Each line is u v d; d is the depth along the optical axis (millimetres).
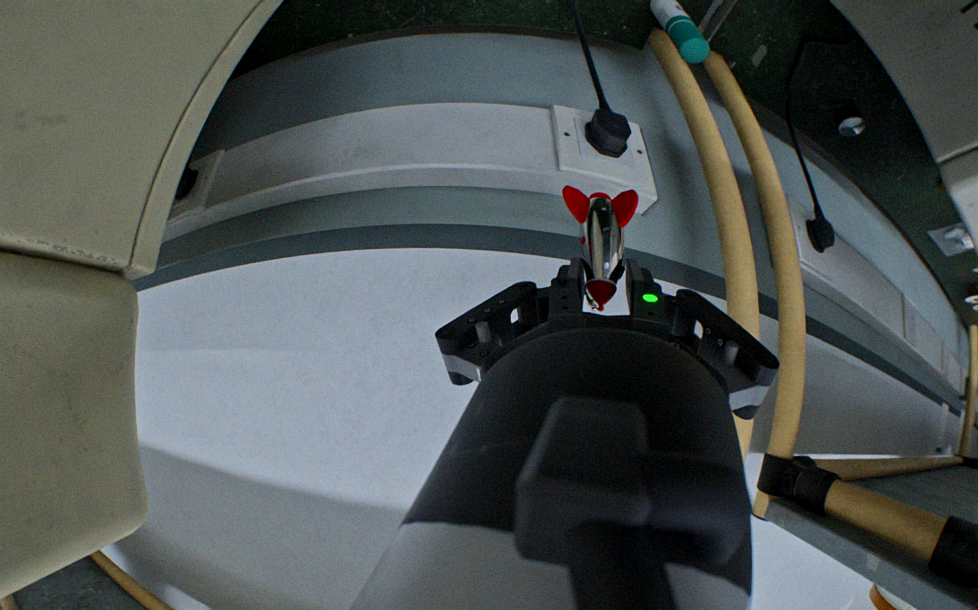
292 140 200
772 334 183
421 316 237
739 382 63
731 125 146
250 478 279
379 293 240
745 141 110
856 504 57
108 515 61
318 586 283
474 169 189
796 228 125
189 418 285
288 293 251
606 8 87
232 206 225
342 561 273
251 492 281
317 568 280
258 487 278
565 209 209
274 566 289
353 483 261
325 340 251
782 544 196
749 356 60
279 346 258
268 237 248
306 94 223
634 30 100
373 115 188
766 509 134
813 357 170
